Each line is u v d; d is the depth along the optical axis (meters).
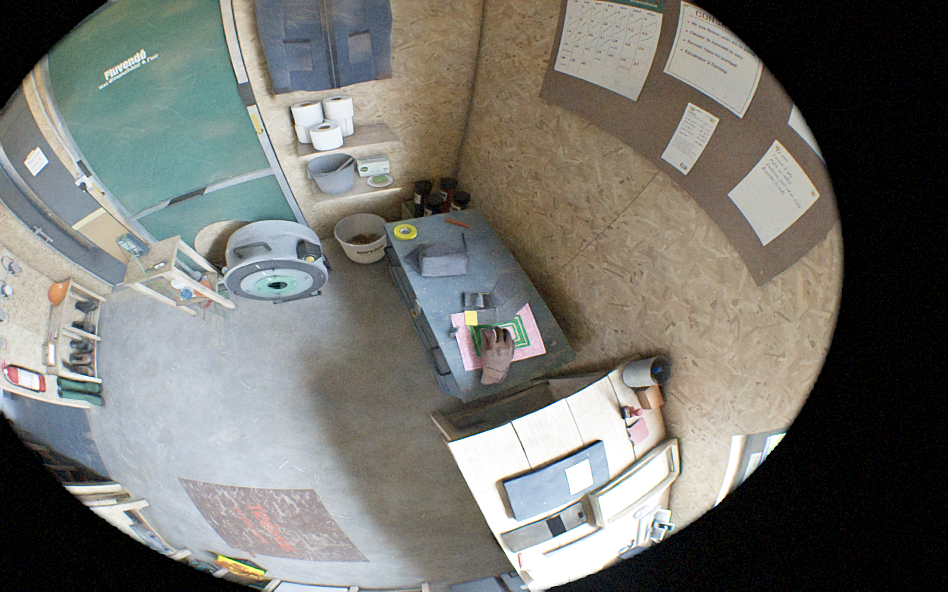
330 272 1.595
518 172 0.938
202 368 1.181
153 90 0.446
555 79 0.502
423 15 0.513
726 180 0.218
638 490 0.222
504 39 0.546
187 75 0.467
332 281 1.557
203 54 0.417
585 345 0.831
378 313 1.435
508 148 0.925
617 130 0.434
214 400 1.068
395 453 0.955
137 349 1.189
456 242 1.028
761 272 0.175
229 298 1.475
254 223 1.129
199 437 0.894
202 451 0.833
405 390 1.174
